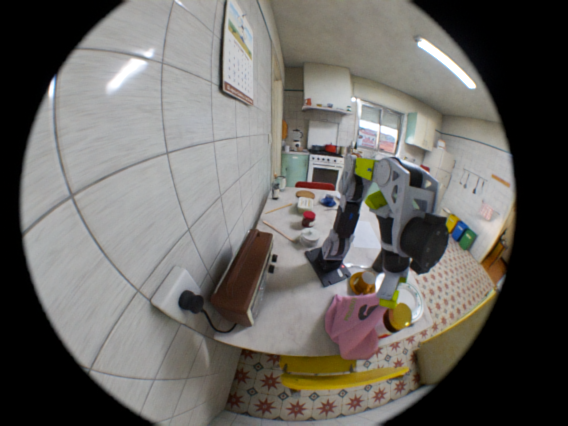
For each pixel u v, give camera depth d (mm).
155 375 71
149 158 143
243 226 604
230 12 145
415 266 98
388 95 1621
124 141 99
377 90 1651
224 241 419
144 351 84
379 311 190
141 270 132
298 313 336
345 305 280
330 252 410
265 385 399
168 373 99
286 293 401
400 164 133
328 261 435
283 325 305
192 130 221
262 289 352
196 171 258
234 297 249
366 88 1706
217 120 299
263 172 935
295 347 243
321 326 290
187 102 186
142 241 140
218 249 380
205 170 289
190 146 226
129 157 111
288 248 585
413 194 115
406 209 120
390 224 152
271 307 358
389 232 156
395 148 2202
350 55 1069
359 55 992
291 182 2402
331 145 2214
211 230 338
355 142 2172
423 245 84
